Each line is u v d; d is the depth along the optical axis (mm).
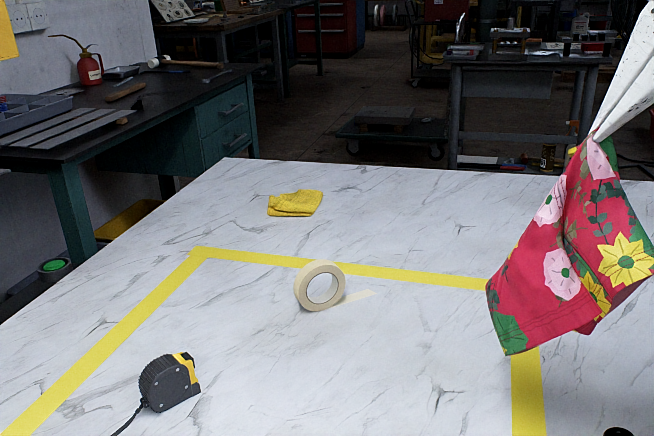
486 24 5216
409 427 676
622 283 523
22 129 1535
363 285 967
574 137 2774
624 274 522
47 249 2055
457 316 874
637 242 528
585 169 541
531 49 2923
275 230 1176
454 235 1120
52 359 822
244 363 795
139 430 690
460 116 3320
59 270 1079
